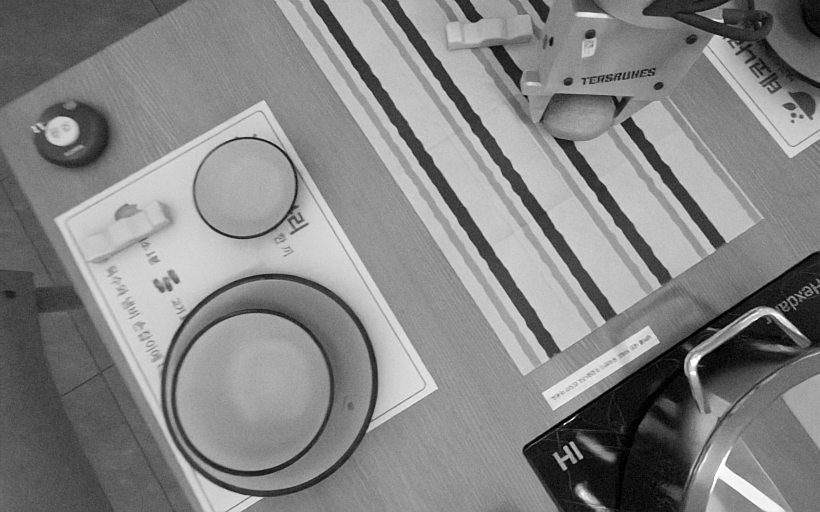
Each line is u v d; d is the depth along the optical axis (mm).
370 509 335
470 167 367
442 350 350
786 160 365
